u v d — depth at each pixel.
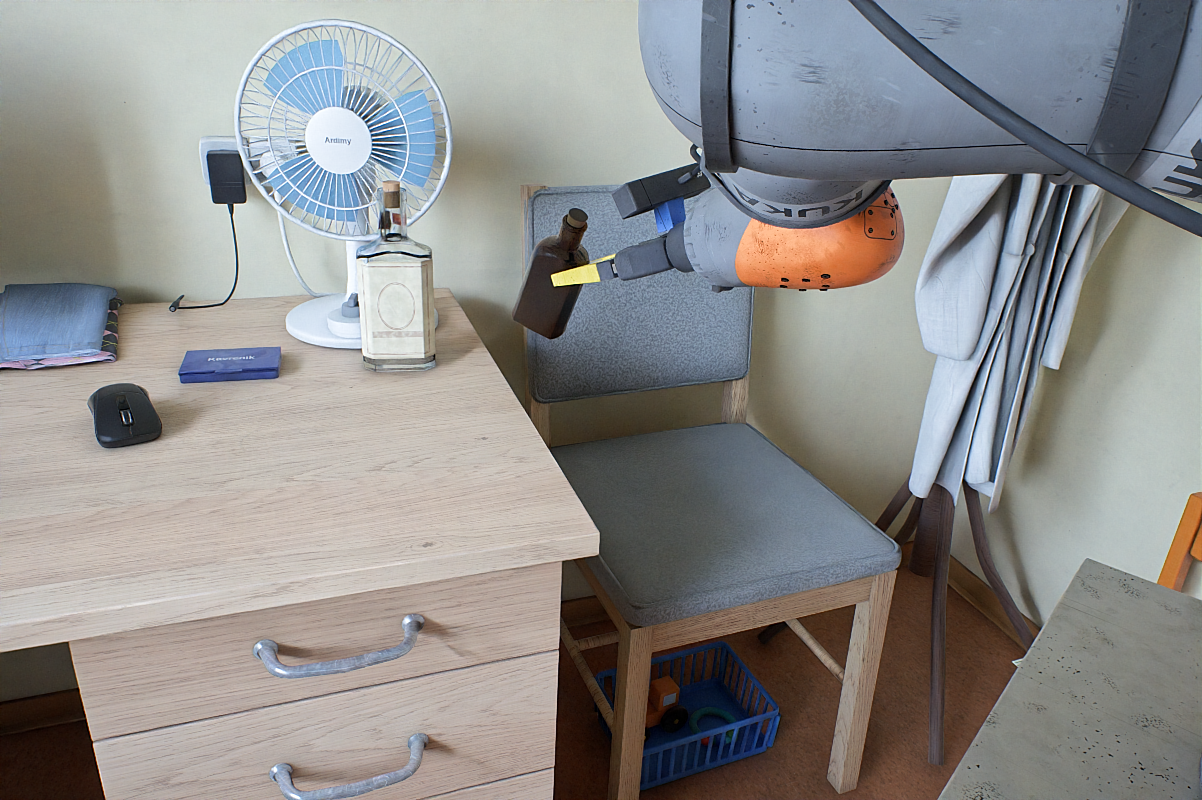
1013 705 0.576
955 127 0.379
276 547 0.753
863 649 1.358
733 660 1.635
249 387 1.046
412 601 0.808
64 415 0.959
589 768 1.496
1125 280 1.564
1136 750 0.547
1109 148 0.371
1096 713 0.574
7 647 0.660
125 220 1.278
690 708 1.629
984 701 1.689
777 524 1.320
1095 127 0.367
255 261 1.358
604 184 1.489
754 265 0.811
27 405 0.977
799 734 1.589
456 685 0.865
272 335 1.204
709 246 0.843
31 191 1.227
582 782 1.469
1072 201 1.258
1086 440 1.672
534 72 1.378
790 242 0.763
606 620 1.850
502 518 0.810
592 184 1.482
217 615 0.705
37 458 0.873
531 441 0.952
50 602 0.676
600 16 1.376
